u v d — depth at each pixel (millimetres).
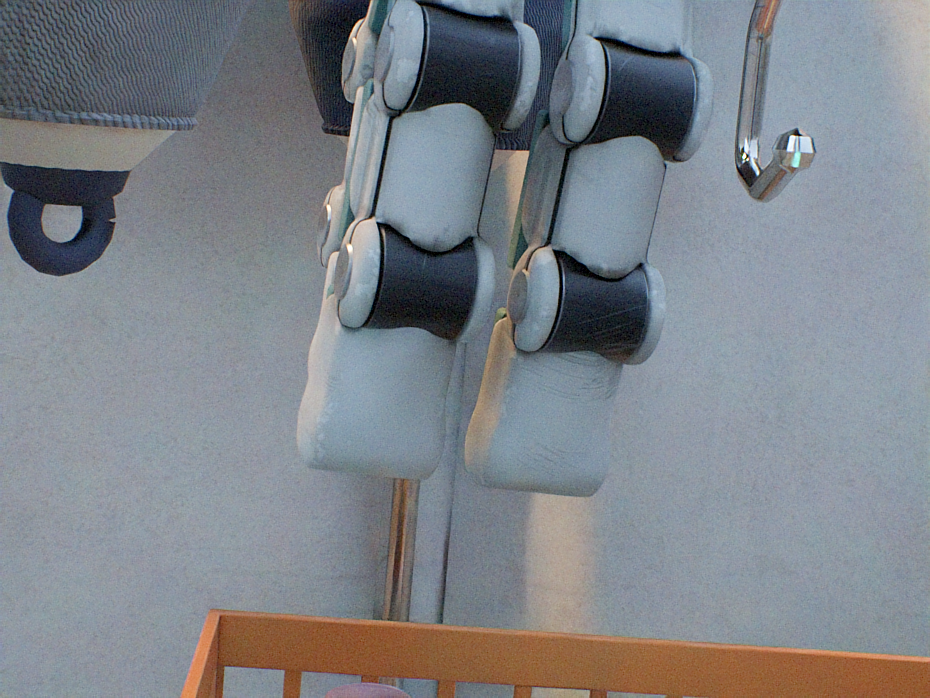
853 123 1024
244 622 762
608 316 235
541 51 972
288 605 1213
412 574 1229
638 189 233
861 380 1027
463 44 220
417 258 227
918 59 989
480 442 247
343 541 1239
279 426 1180
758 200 604
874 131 1013
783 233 1064
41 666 1080
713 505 1114
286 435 1185
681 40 238
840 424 1039
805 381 1057
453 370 1287
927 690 785
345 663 768
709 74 233
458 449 1294
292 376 1180
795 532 1067
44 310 1038
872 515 1025
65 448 1065
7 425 1034
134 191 1068
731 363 1099
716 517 1113
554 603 1225
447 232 227
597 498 1190
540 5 957
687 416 1127
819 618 1056
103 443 1083
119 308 1074
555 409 242
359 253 225
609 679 775
